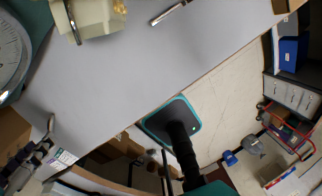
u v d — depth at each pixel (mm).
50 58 109
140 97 156
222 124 1342
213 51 129
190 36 118
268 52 839
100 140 196
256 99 1189
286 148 1083
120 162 1160
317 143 649
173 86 152
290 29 425
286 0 63
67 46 107
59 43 102
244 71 955
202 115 1206
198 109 1153
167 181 771
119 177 992
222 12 101
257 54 854
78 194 295
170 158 1236
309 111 498
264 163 1239
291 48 501
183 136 709
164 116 850
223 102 1142
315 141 682
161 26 110
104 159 762
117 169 1049
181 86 153
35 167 78
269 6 88
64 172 267
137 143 1024
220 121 1304
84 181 279
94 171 801
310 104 473
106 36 109
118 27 71
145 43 119
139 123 1173
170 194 663
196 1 95
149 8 98
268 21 101
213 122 1294
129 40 116
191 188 426
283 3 69
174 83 149
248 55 861
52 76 122
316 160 600
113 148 689
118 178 971
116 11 56
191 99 1076
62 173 274
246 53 849
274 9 87
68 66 120
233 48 127
